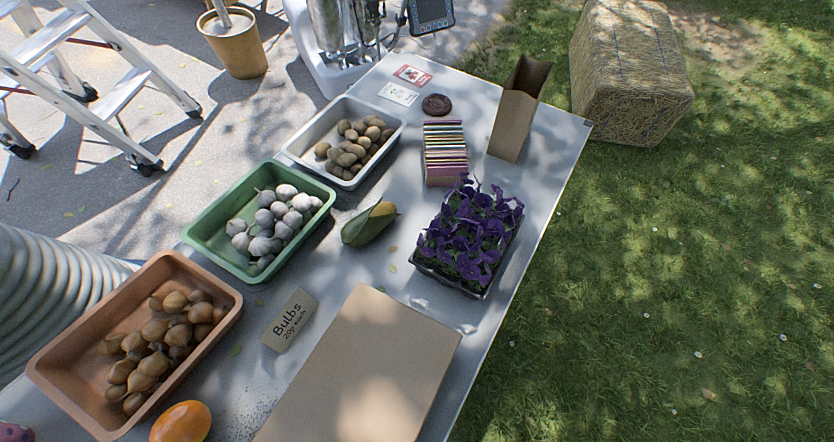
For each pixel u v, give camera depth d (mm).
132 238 1534
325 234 770
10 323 786
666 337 1359
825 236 1622
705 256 1552
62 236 1533
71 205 1617
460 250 649
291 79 2140
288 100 2038
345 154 799
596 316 1396
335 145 905
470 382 617
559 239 1581
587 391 1249
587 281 1475
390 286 709
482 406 1216
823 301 1457
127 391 573
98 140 1831
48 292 846
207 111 1971
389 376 513
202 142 1845
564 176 874
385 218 743
